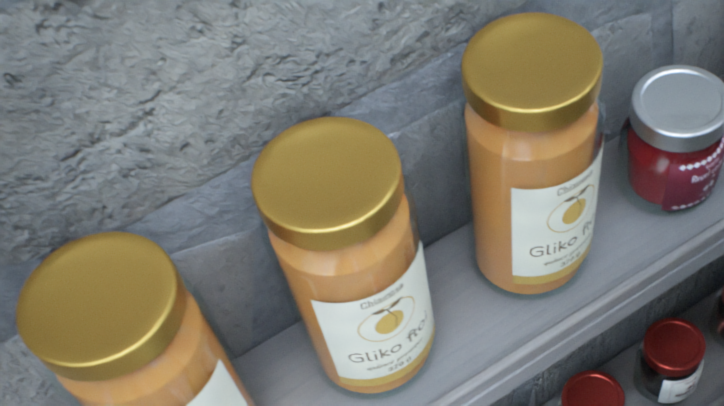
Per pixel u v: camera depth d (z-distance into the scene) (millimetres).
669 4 468
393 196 338
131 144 333
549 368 732
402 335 402
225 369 362
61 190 330
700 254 480
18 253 339
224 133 355
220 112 347
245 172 379
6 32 277
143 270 325
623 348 802
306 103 369
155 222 370
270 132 369
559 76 362
